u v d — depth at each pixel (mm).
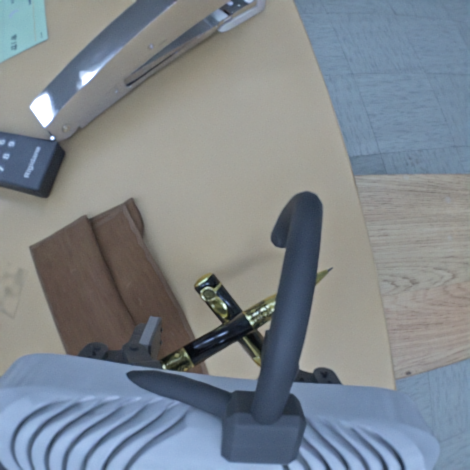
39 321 300
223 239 317
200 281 240
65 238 312
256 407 51
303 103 346
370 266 311
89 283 302
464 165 1155
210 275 242
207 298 236
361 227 319
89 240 306
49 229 319
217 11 354
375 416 64
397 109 1200
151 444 58
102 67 291
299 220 54
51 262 311
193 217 321
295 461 57
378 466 57
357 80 1226
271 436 53
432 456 59
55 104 296
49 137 340
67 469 57
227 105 346
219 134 339
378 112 1196
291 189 326
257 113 344
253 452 54
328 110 345
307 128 340
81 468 58
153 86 352
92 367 70
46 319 301
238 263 312
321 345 296
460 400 974
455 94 1224
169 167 331
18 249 315
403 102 1208
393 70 1241
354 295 305
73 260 308
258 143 336
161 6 286
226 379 73
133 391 65
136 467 56
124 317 287
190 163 332
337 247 315
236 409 55
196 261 313
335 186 327
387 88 1220
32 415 58
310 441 59
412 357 581
